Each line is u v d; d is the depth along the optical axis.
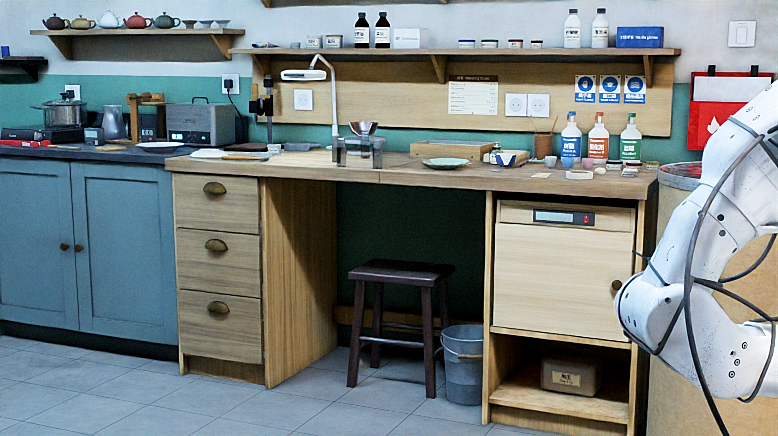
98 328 3.929
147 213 3.741
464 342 3.348
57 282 3.990
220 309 3.540
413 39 3.597
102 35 4.334
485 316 3.160
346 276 4.024
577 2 3.453
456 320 3.783
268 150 3.759
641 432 3.166
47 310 4.036
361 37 3.700
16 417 3.285
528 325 3.108
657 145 3.421
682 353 1.069
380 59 3.801
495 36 3.596
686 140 3.378
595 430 3.101
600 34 3.330
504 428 3.198
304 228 3.719
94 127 4.023
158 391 3.540
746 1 3.226
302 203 3.690
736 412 2.684
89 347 4.059
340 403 3.423
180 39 4.167
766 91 1.119
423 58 3.727
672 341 1.067
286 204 3.576
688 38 3.320
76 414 3.313
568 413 3.102
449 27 3.664
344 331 4.071
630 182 2.916
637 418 3.075
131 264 3.815
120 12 4.273
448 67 3.670
